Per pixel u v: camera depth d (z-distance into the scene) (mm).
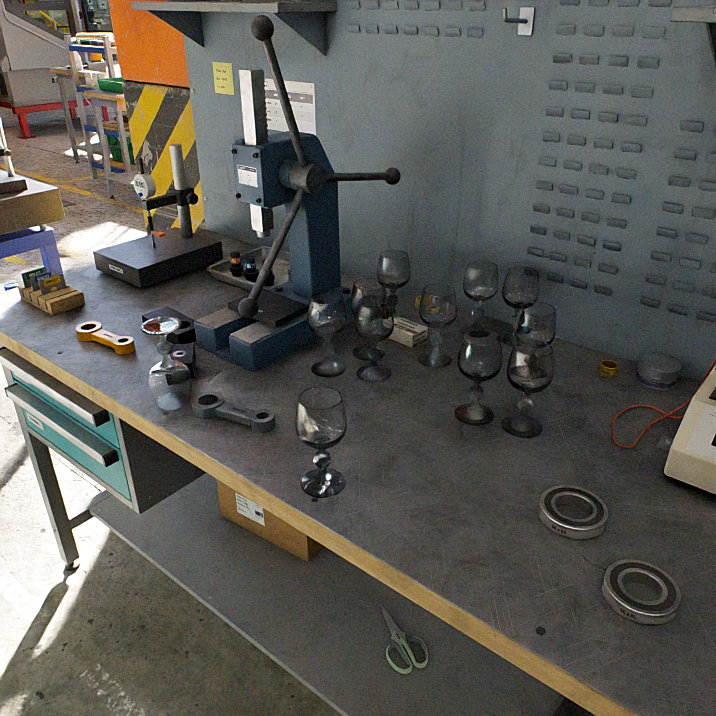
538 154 1258
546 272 1342
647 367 1193
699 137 1074
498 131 1291
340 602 1621
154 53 1965
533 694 1407
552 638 738
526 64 1207
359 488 962
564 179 1244
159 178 2191
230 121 1766
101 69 5891
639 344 1274
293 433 1082
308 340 1354
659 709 665
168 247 1705
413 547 859
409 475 988
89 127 5769
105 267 1670
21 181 2405
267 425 1078
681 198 1126
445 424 1105
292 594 1642
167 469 1423
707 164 1081
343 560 1741
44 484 1776
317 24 1436
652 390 1198
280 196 1229
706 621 758
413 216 1501
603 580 795
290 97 1599
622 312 1271
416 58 1344
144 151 2187
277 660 1488
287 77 1581
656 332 1244
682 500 938
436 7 1273
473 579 812
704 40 1019
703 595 790
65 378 1282
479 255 1428
